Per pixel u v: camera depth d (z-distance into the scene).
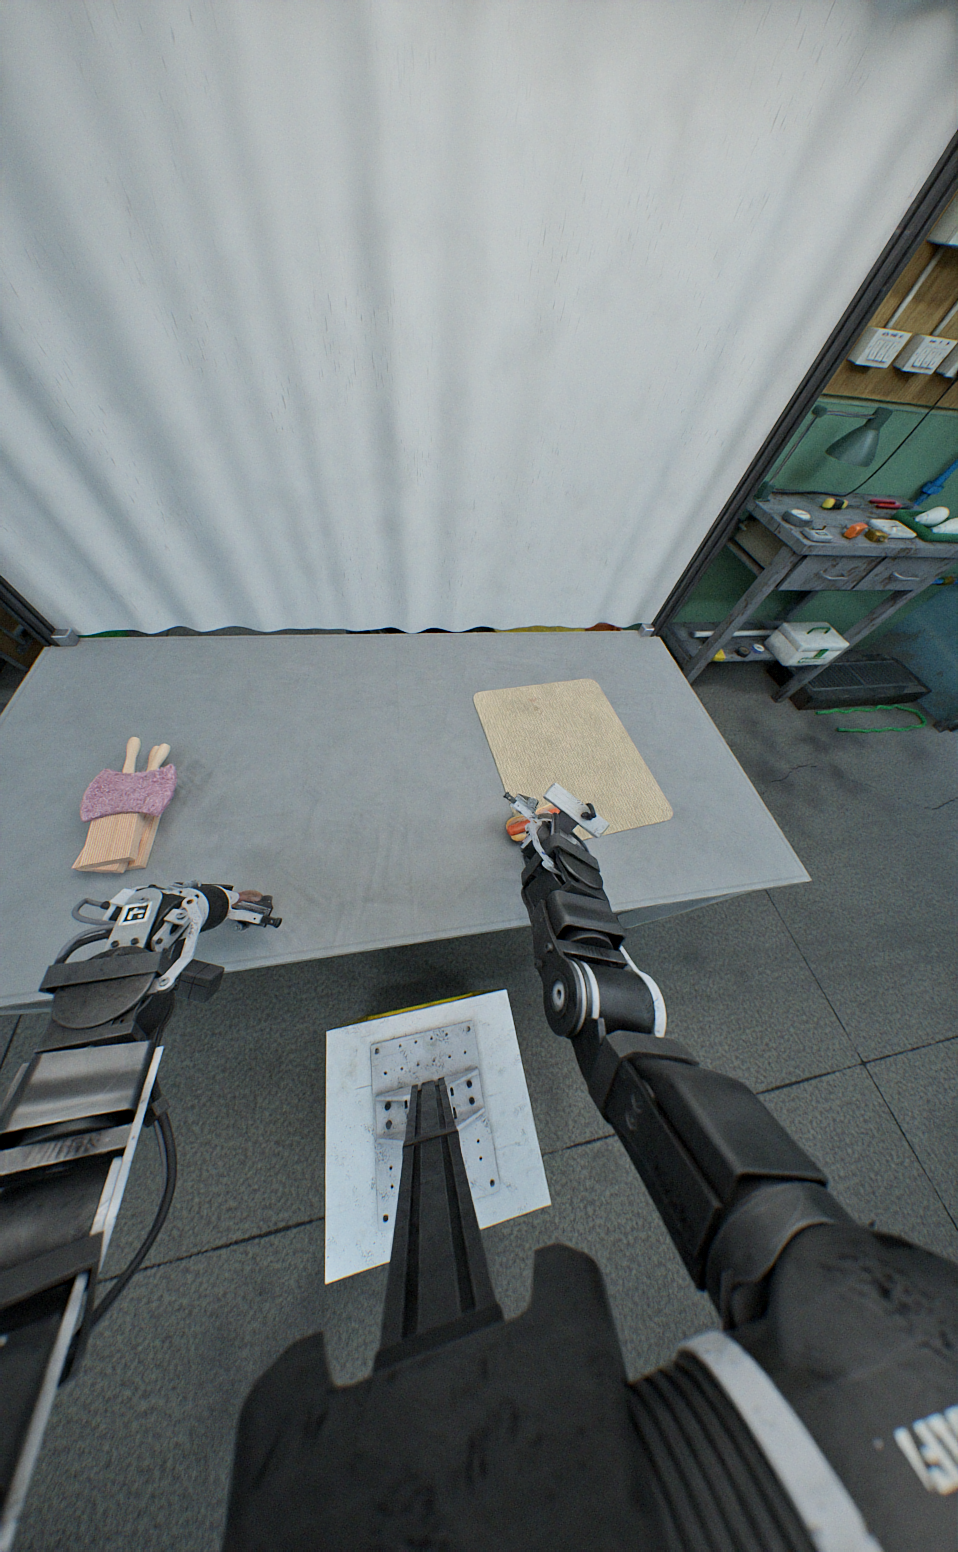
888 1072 1.170
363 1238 0.572
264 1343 0.785
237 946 0.554
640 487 0.765
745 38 0.399
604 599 0.994
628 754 0.825
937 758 1.952
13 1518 0.131
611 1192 0.961
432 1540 0.092
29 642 1.607
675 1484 0.099
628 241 0.502
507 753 0.791
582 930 0.353
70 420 0.562
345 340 0.538
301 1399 0.133
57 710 0.734
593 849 0.698
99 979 0.299
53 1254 0.209
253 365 0.543
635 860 0.695
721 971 1.276
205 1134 0.939
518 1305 0.848
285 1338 0.791
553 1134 1.009
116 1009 0.290
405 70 0.383
